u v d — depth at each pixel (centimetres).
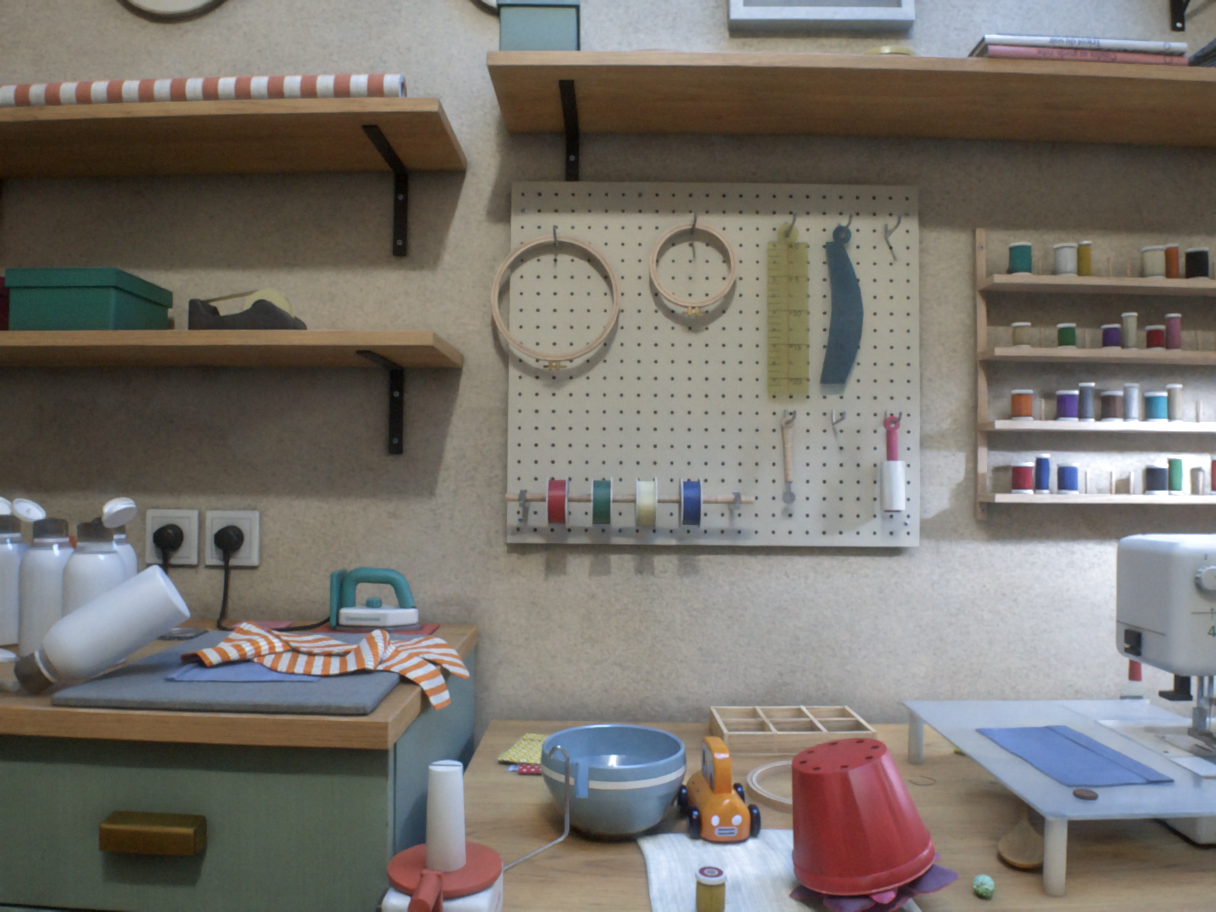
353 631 114.5
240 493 128.3
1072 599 126.0
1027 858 77.3
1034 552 126.2
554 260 126.5
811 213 126.1
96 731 75.7
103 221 129.6
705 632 126.7
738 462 125.4
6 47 130.6
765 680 126.4
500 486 127.7
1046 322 126.9
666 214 126.4
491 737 116.0
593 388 126.0
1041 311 127.0
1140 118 117.5
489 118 129.0
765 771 101.0
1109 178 127.3
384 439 128.1
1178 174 127.1
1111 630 125.7
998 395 126.8
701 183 126.4
